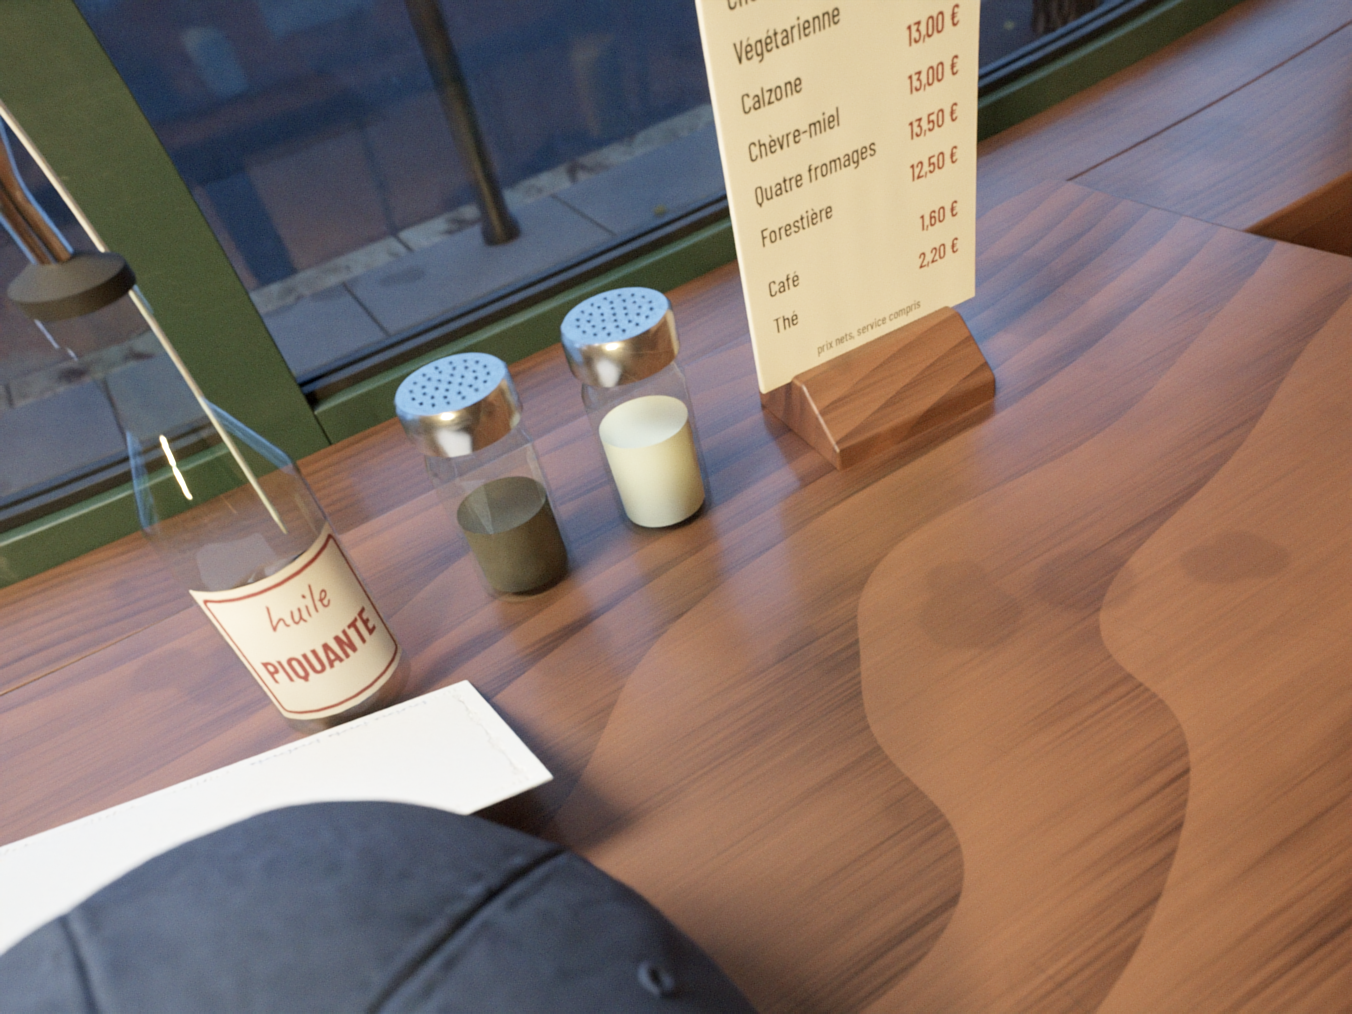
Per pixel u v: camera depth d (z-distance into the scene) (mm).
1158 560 363
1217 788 297
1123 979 264
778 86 361
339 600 350
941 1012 267
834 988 277
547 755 355
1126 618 347
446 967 163
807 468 440
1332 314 440
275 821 186
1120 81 934
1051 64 923
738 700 355
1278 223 736
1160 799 298
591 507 451
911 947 281
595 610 403
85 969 160
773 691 355
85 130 608
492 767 304
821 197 393
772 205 386
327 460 756
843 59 366
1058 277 505
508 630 405
